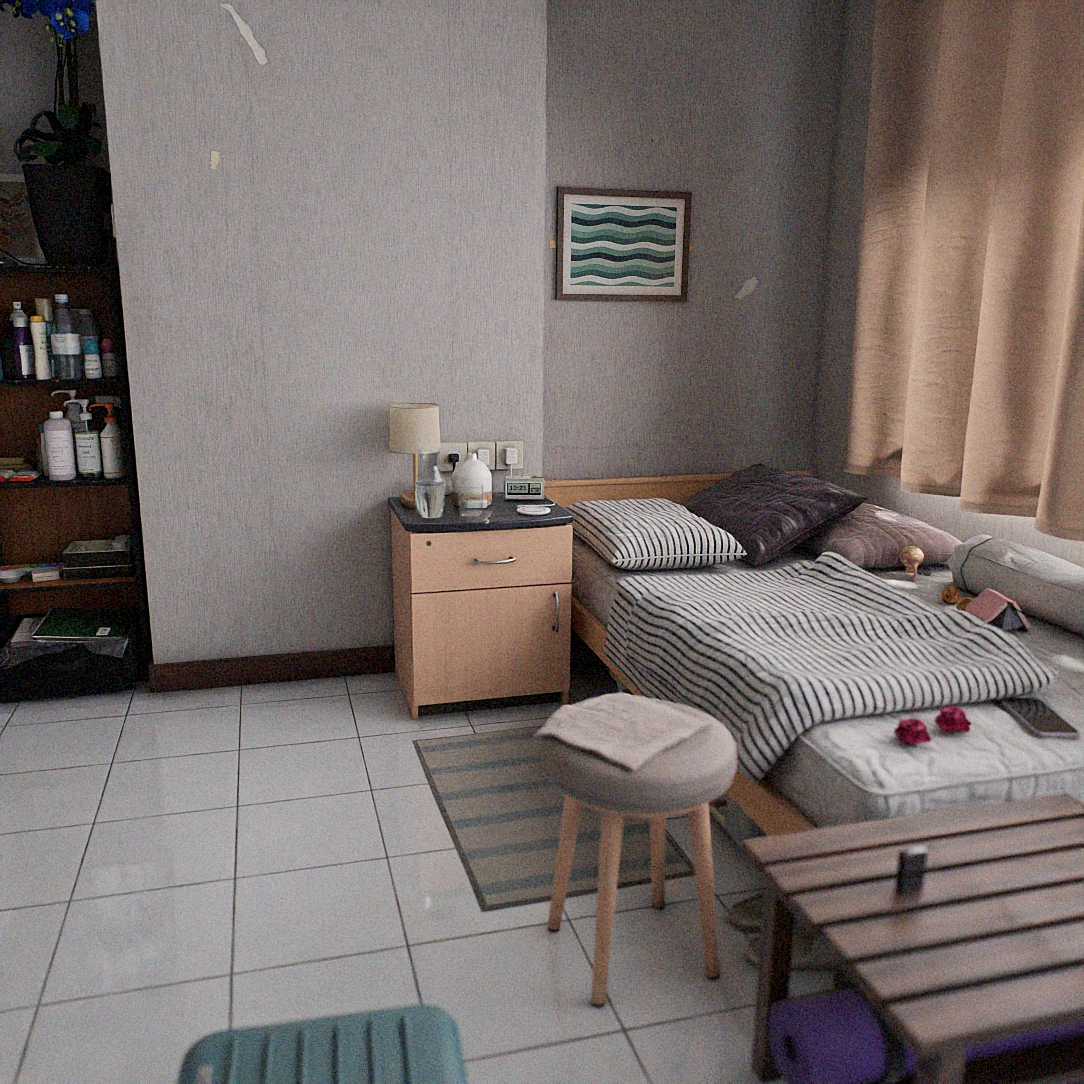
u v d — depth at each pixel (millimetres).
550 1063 1520
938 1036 1050
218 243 2683
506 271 2908
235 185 2662
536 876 2001
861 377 3071
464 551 2649
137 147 2579
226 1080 1189
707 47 3238
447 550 2635
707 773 1561
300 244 2740
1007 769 1638
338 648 3035
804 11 3296
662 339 3427
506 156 2833
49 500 2999
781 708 1773
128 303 2658
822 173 3445
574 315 3324
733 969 1737
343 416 2879
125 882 1972
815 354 3598
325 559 2961
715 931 1697
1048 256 2406
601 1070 1507
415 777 2415
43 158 2807
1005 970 1155
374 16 2658
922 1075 1100
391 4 2662
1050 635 2265
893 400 3039
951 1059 1076
